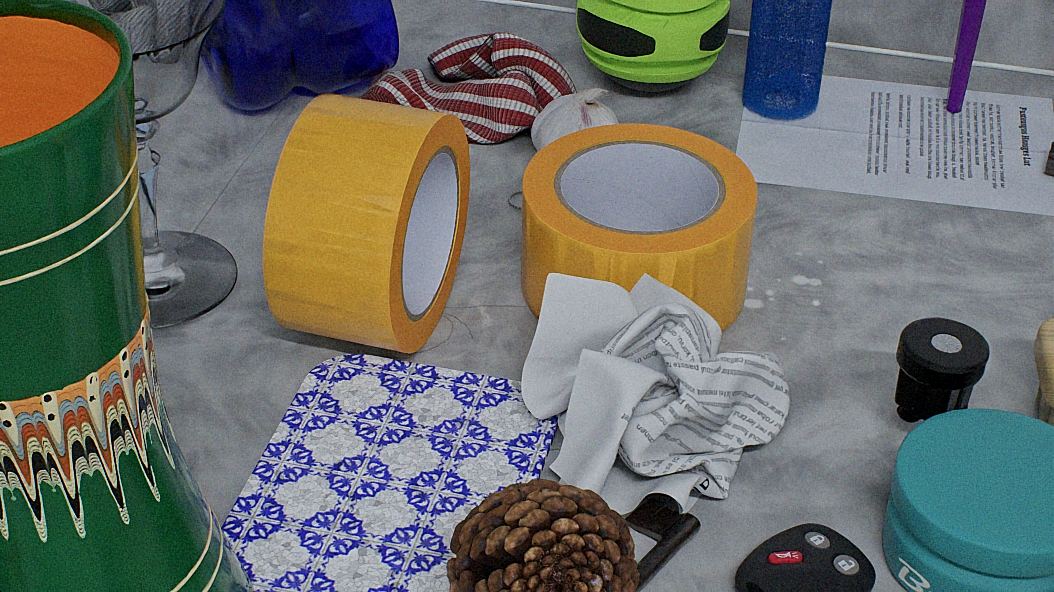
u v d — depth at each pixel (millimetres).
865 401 786
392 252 735
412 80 990
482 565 622
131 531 590
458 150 805
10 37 560
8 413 542
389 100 959
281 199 745
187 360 803
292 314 771
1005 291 855
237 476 740
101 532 583
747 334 824
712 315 810
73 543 580
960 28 960
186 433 762
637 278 782
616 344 746
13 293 510
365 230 737
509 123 952
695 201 851
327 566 692
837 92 1009
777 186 928
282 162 749
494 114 961
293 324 781
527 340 818
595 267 784
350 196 739
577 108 909
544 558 615
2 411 541
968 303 846
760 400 744
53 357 533
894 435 767
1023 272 868
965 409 711
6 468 559
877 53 1048
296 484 730
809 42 952
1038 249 884
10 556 583
